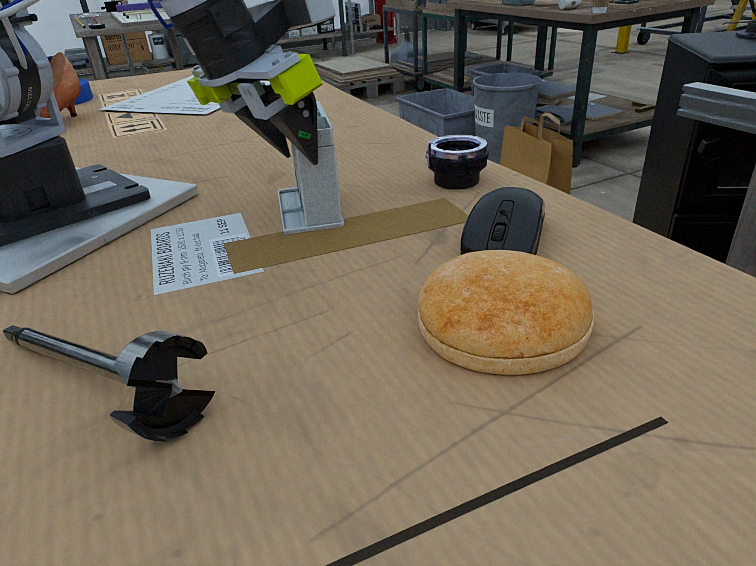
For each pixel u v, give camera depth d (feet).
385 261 1.531
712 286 1.333
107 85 3.806
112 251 1.674
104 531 0.862
